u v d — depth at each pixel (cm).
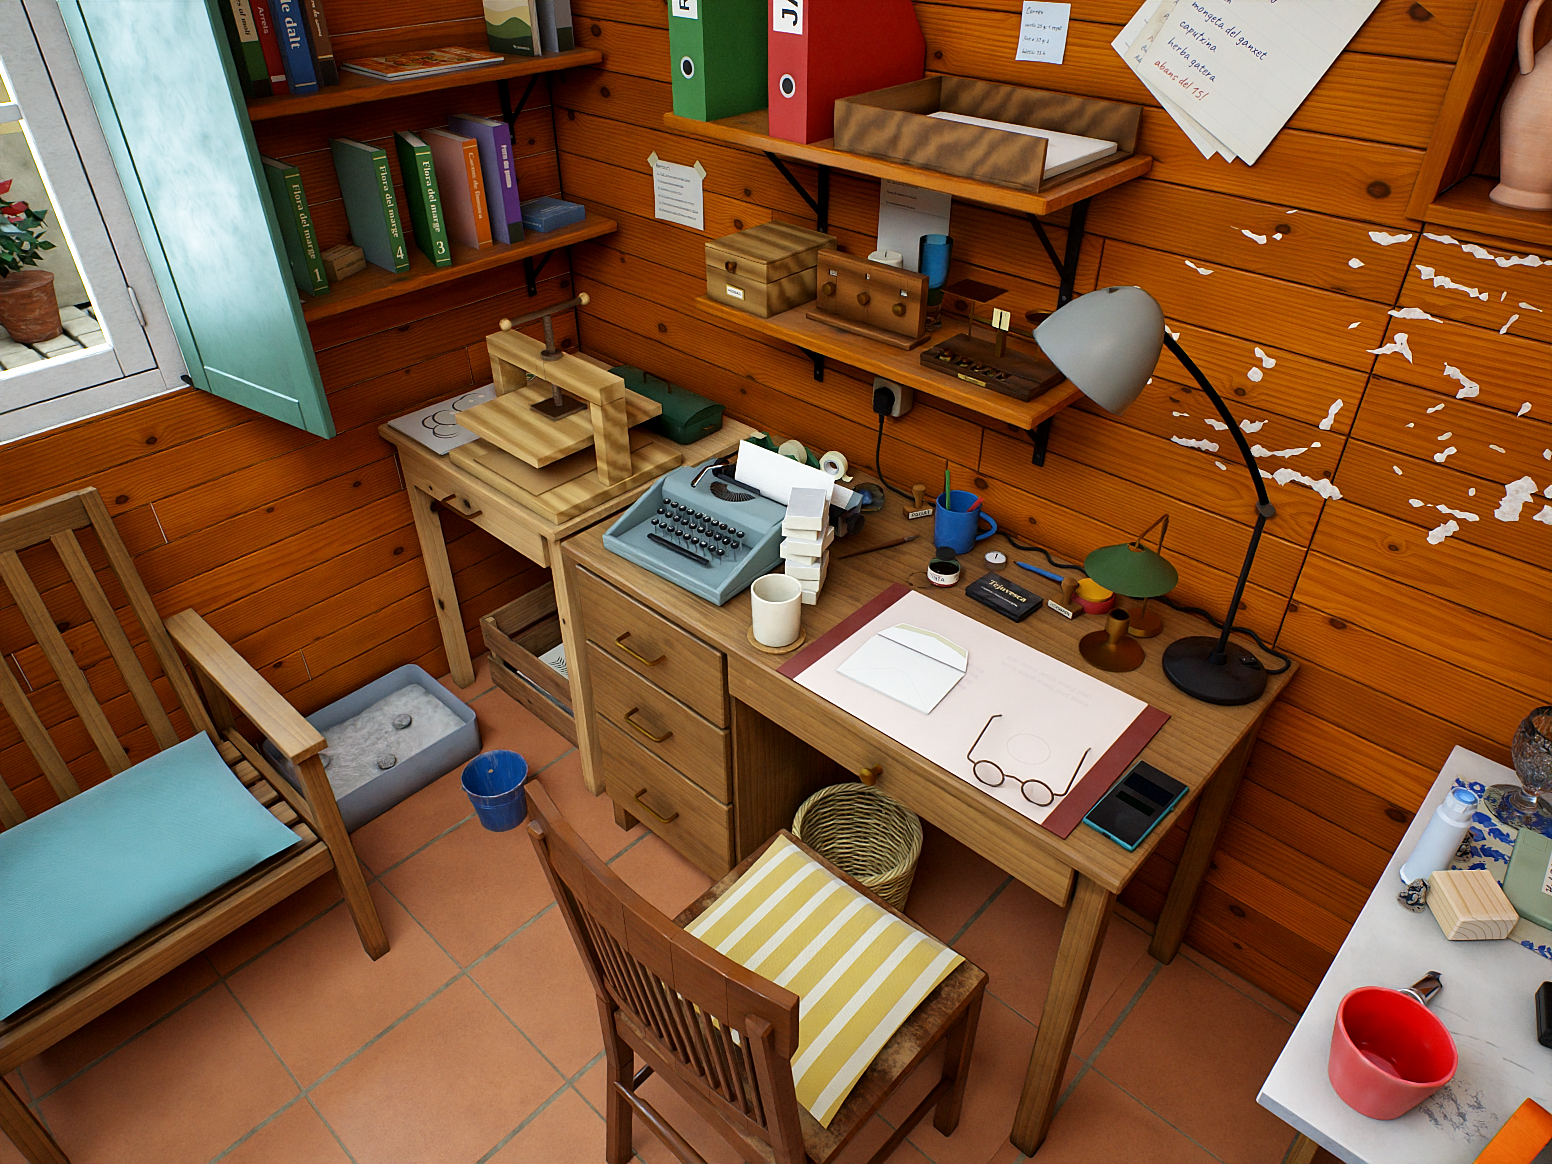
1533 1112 95.9
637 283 238.9
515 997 200.2
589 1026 195.3
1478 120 128.5
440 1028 195.0
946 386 160.4
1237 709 154.6
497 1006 198.7
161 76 153.4
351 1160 175.7
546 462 194.5
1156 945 205.0
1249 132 136.8
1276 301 144.6
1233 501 161.8
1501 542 138.2
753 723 184.8
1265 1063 189.6
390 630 257.4
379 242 202.9
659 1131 155.4
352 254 201.9
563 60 205.8
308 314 188.5
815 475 178.9
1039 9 149.5
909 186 177.4
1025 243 167.2
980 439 190.5
